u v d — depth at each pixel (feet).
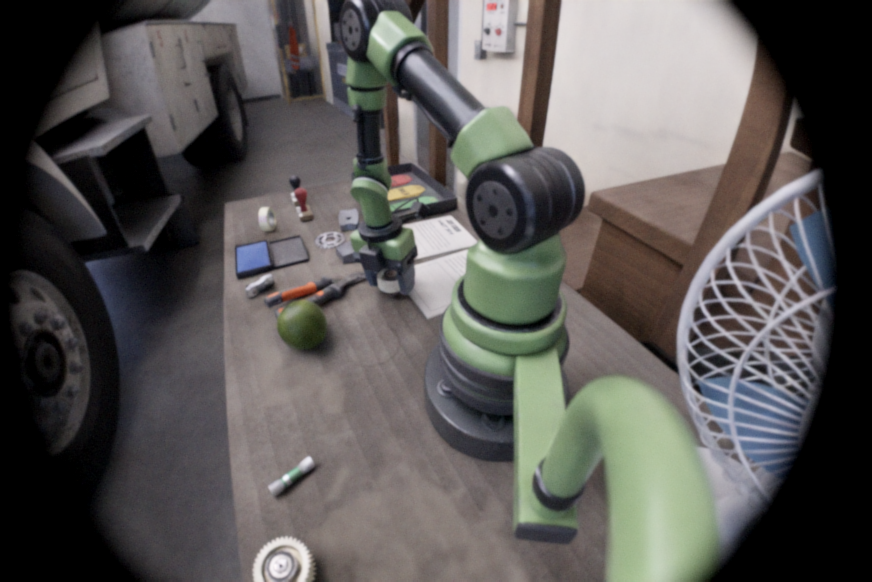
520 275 0.983
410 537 1.112
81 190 4.496
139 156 6.253
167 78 7.062
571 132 5.880
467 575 1.017
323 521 1.152
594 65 5.070
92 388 3.965
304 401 1.544
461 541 1.099
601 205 1.999
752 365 4.027
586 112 5.478
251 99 23.821
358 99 1.393
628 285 2.012
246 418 1.473
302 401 1.544
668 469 0.251
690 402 0.770
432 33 2.881
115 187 6.527
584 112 5.514
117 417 4.346
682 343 0.806
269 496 1.215
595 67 5.065
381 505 1.197
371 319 1.957
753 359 4.003
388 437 1.406
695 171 2.357
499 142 0.927
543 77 2.012
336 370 1.680
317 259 2.449
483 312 1.104
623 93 4.785
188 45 8.432
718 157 3.864
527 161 0.894
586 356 1.716
